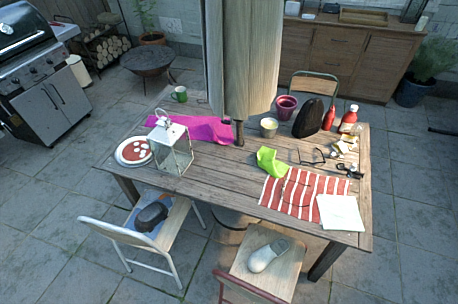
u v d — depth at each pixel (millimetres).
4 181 2247
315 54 2722
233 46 904
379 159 2357
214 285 1636
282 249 1319
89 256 1778
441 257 1736
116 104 3020
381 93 2797
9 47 1855
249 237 1385
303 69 2892
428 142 2502
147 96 3125
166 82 3344
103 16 3508
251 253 1324
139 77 3443
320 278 1656
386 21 2390
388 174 2234
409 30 2288
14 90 2023
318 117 1438
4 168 2355
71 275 1691
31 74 2057
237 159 1402
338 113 2836
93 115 2881
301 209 1178
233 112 1117
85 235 1884
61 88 2396
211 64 998
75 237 1875
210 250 1794
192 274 1677
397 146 2469
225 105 1112
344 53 2613
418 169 2269
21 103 2092
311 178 1301
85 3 3285
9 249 1820
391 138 2548
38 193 2152
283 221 1140
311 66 2834
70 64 3000
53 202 2088
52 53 2177
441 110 2847
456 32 2520
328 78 2868
